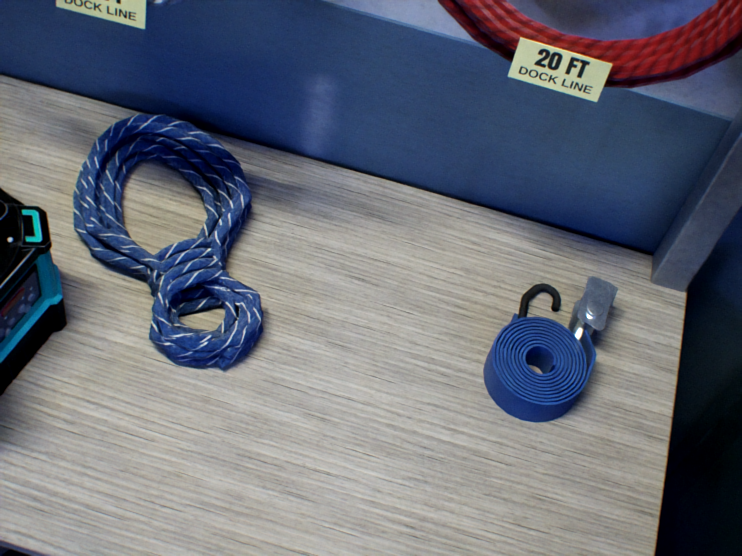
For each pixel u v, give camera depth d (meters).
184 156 1.244
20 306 1.049
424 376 1.176
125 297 1.176
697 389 1.505
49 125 1.272
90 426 1.101
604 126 1.162
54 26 1.230
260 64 1.207
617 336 1.230
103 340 1.149
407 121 1.225
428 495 1.111
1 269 0.997
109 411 1.111
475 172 1.265
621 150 1.183
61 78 1.298
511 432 1.157
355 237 1.250
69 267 1.185
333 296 1.209
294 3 1.126
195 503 1.076
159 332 1.128
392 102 1.207
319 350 1.175
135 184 1.247
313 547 1.070
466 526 1.100
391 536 1.086
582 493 1.133
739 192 1.121
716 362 1.446
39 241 1.026
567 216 1.288
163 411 1.119
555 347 1.168
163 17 1.182
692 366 1.465
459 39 1.117
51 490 1.063
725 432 1.445
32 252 1.021
